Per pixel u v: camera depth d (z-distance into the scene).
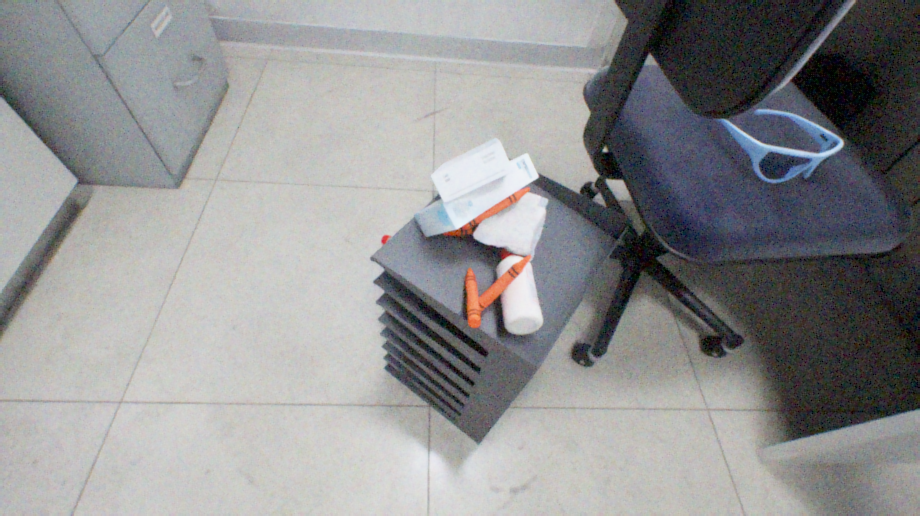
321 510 0.730
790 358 0.979
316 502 0.736
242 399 0.824
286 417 0.812
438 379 0.693
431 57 1.566
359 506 0.738
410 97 1.425
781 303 1.066
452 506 0.750
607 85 0.601
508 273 0.483
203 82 1.175
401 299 0.557
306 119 1.315
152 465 0.747
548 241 0.595
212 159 1.184
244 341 0.891
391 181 1.194
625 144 0.676
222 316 0.919
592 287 1.045
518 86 1.517
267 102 1.346
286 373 0.860
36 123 0.931
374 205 1.137
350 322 0.936
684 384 0.920
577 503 0.770
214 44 1.227
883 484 0.835
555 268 0.574
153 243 1.010
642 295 1.044
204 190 1.117
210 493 0.731
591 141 0.660
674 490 0.796
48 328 0.871
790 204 0.598
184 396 0.818
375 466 0.776
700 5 0.433
